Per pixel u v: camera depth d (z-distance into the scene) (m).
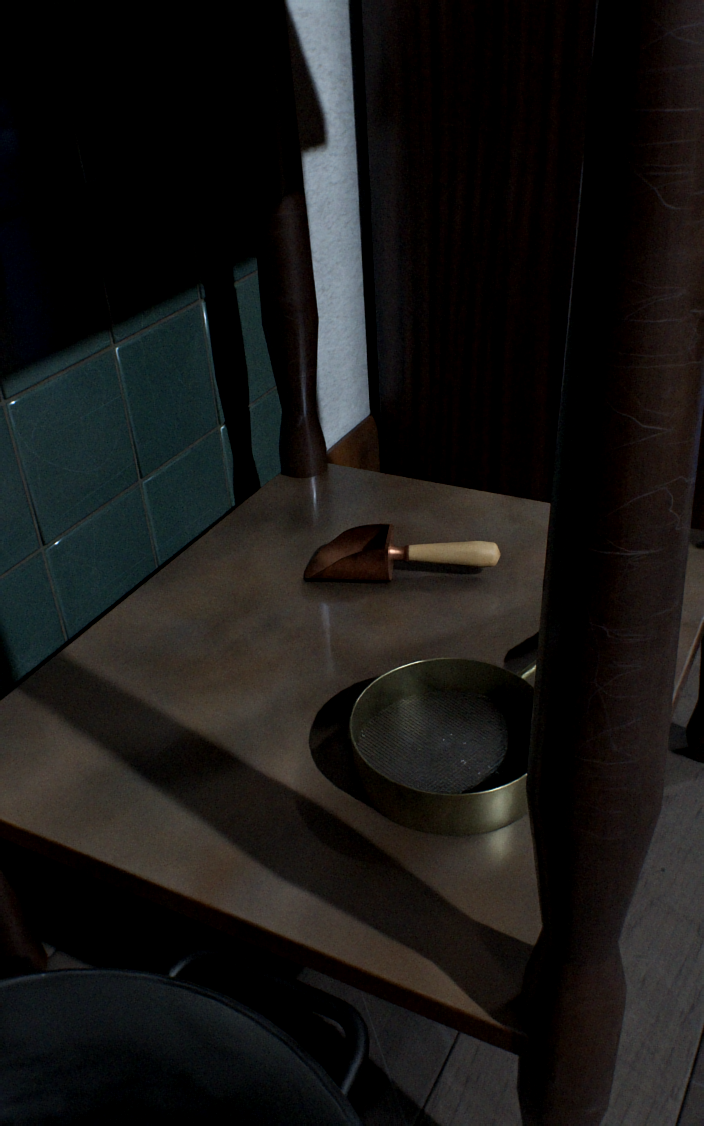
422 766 0.489
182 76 0.681
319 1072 0.309
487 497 0.728
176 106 0.683
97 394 0.670
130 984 0.343
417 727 0.513
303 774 0.495
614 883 0.312
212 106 0.717
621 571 0.250
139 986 0.343
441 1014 0.390
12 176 0.569
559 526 0.256
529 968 0.364
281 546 0.685
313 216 0.886
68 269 0.624
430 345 0.987
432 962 0.401
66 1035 0.357
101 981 0.345
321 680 0.557
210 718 0.535
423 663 0.526
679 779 0.728
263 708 0.539
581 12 0.778
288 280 0.689
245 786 0.490
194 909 0.438
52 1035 0.356
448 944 0.408
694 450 0.240
